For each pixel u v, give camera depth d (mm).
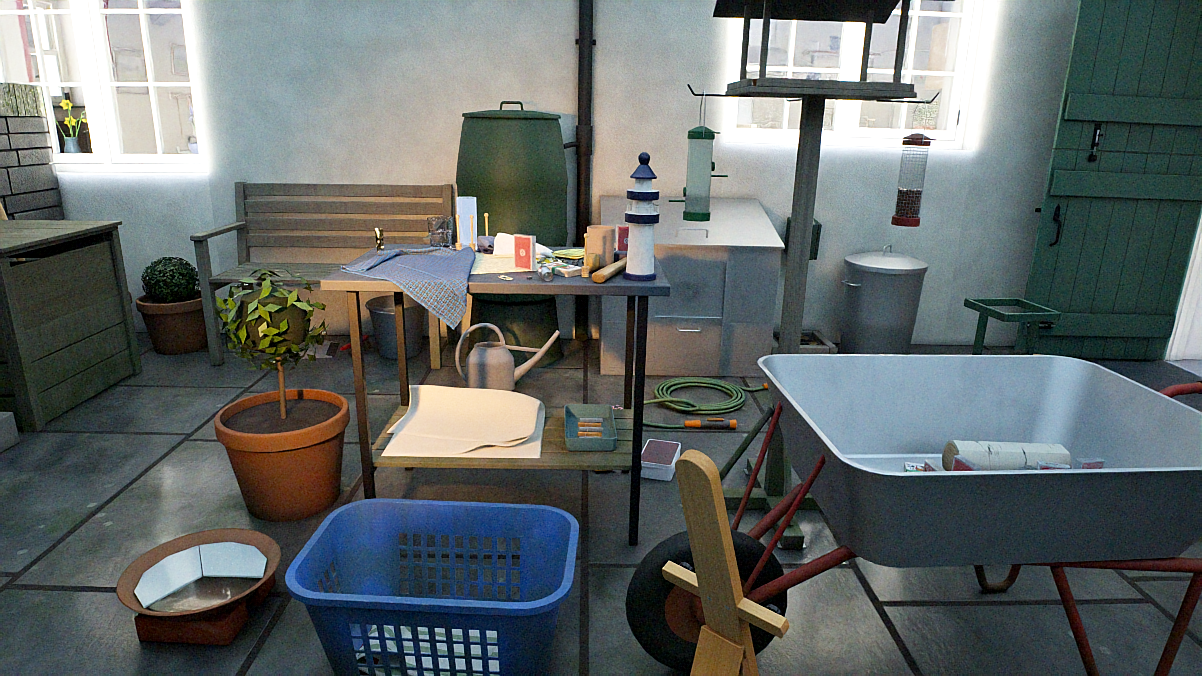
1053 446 1586
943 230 3839
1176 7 3281
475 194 3239
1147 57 3348
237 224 3578
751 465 2456
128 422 2780
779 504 1609
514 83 3584
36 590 1778
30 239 2639
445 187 3653
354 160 3683
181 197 3723
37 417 2668
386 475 2424
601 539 2084
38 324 2693
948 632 1717
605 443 2076
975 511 1200
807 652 1647
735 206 3659
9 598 1743
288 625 1693
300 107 3600
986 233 3847
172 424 2774
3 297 2513
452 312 1790
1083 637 1371
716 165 3720
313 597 1372
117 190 3706
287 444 2013
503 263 1994
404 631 1627
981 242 3861
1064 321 3720
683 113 3640
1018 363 1744
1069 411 1718
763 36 1753
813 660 1622
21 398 2629
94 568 1877
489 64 3555
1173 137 3463
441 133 3651
